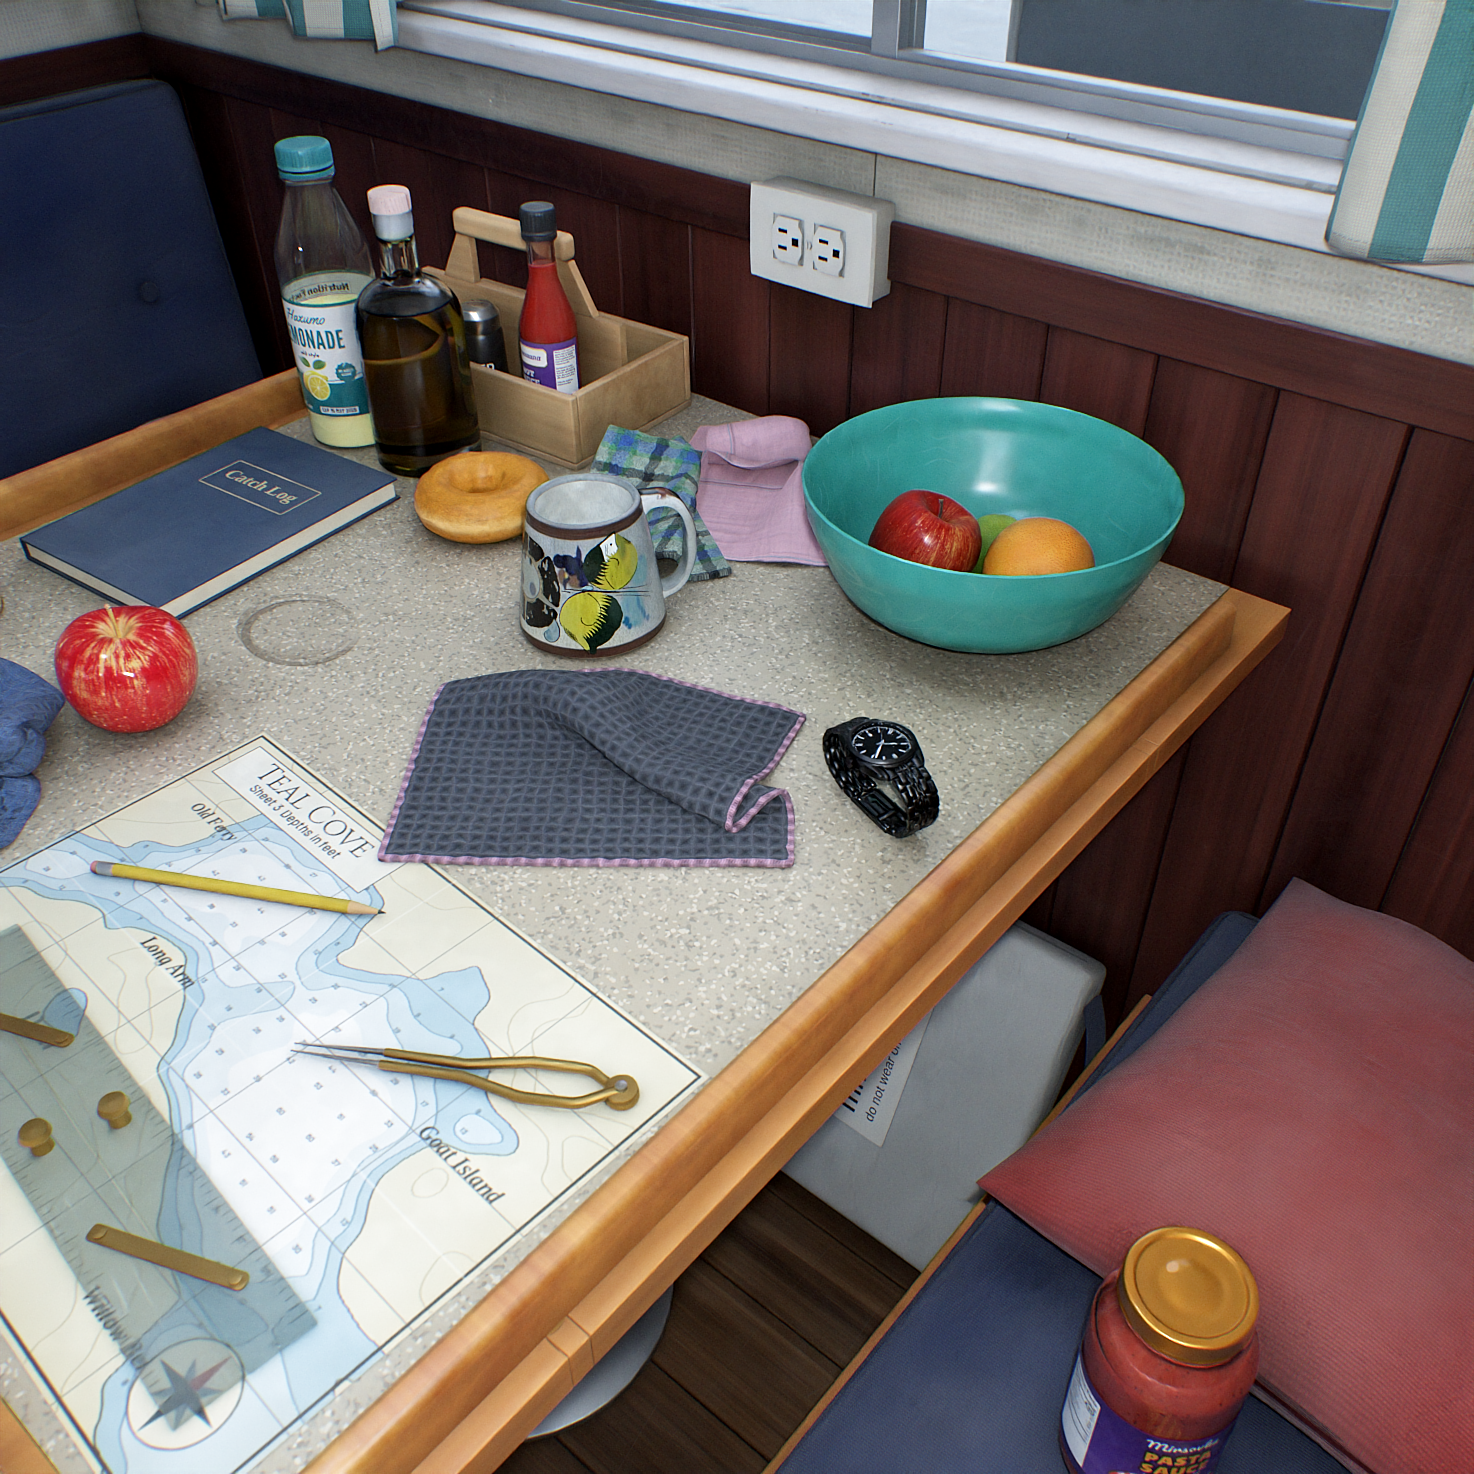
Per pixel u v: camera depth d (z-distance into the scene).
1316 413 0.882
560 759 0.815
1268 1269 0.731
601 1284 0.557
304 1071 0.641
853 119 0.954
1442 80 0.669
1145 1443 0.665
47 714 0.822
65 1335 0.542
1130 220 0.900
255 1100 0.629
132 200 1.504
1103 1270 0.788
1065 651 0.900
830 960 0.692
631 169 1.155
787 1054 0.614
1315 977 0.871
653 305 1.225
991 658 0.895
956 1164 1.293
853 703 0.859
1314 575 0.937
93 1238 0.570
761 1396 1.265
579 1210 0.548
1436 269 0.758
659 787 0.779
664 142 1.126
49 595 0.966
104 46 1.512
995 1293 0.831
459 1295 0.554
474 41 1.155
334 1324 0.545
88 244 1.479
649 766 0.786
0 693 0.833
